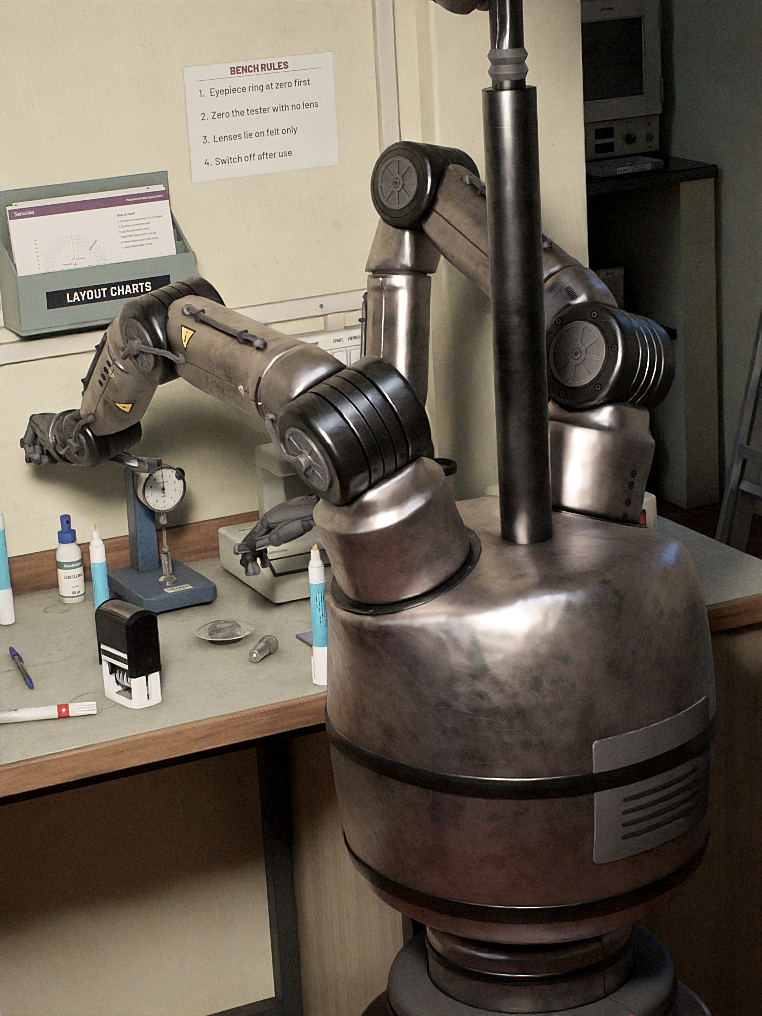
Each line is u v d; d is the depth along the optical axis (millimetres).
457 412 3318
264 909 3419
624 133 5988
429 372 3335
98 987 3329
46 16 2979
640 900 2369
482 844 2317
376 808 2391
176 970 3378
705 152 5936
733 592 2981
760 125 5706
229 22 3087
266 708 2690
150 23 3040
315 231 3209
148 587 3043
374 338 2699
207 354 2416
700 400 6017
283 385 2305
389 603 2320
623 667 2286
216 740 2670
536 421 2353
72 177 3042
